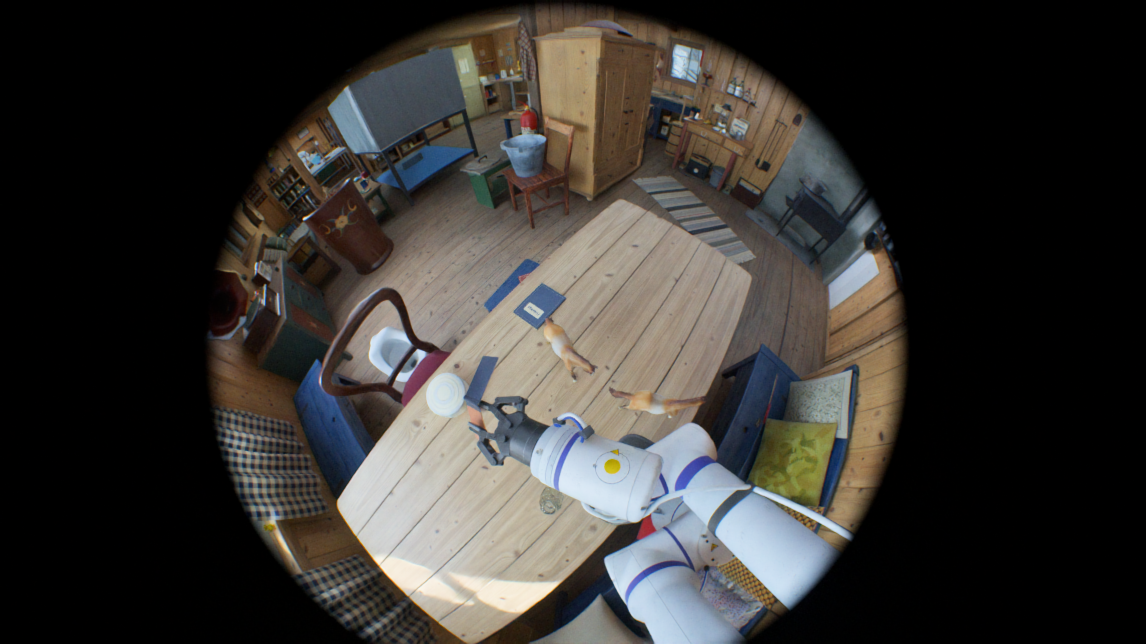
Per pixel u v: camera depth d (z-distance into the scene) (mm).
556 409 646
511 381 681
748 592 351
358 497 544
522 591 448
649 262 820
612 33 595
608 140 1561
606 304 760
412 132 1586
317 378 1035
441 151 2468
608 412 636
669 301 755
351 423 1007
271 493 383
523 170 1501
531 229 1934
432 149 2568
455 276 1785
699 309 740
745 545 163
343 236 1403
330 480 815
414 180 2161
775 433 728
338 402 996
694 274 796
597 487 256
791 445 620
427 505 549
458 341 1568
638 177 2250
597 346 708
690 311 738
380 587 484
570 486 275
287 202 1953
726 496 231
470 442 620
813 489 448
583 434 299
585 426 311
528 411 647
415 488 568
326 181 3460
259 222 1401
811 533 112
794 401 782
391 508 539
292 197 1989
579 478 269
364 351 1585
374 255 1810
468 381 686
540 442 315
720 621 136
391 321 1670
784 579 92
